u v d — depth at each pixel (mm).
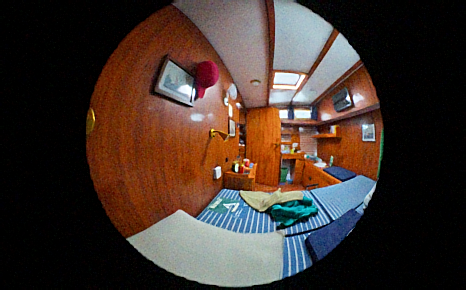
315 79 926
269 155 2110
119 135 146
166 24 138
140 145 231
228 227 408
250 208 589
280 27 334
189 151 507
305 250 123
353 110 553
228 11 232
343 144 1028
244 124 2714
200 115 605
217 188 843
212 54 659
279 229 347
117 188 104
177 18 161
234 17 297
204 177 644
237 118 1580
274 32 392
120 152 148
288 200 510
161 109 318
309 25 174
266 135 2161
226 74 1033
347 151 892
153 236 89
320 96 1298
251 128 2387
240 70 1079
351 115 721
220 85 887
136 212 141
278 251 104
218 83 840
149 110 261
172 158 385
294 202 493
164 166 335
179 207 372
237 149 1595
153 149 287
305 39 359
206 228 200
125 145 169
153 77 242
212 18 290
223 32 462
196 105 556
